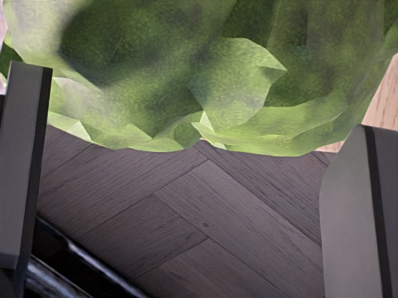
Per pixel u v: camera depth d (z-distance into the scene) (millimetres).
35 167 157
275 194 1761
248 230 1837
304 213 1784
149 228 1874
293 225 1810
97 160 1769
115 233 1899
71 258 1971
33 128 161
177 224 1855
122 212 1854
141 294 1995
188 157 1730
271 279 1924
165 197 1809
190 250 1900
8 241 149
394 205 171
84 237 1920
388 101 364
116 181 1799
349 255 176
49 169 1804
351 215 179
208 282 1959
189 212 1827
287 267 1892
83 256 1931
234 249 1879
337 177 188
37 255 1980
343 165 186
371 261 167
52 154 1776
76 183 1818
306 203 1765
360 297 169
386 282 162
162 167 1757
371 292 165
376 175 174
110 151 1749
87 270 1989
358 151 180
